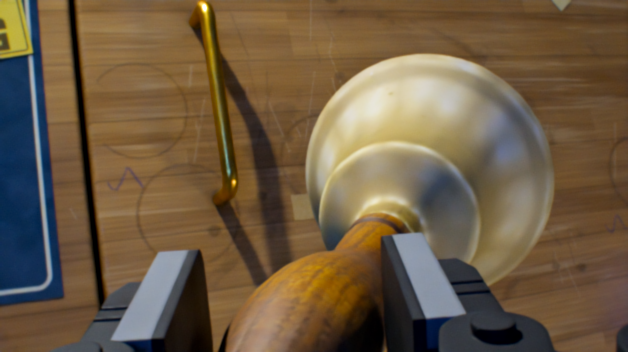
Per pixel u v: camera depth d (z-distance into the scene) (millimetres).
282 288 121
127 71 584
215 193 579
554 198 708
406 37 690
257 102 619
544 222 236
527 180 226
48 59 563
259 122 615
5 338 505
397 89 230
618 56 787
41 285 522
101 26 585
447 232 191
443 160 192
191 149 588
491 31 729
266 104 621
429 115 216
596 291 701
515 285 669
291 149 620
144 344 89
